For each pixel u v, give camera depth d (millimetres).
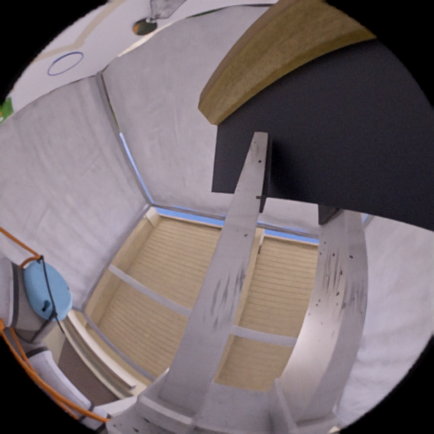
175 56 252
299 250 2152
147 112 469
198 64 277
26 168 189
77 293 474
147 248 2569
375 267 320
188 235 2664
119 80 329
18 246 182
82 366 736
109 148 558
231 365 1205
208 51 238
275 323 1502
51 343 654
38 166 247
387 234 285
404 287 145
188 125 461
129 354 1281
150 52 248
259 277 1981
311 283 1754
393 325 120
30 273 55
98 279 584
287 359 1128
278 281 1888
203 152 536
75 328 982
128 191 764
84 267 527
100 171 553
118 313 1731
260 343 1359
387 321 154
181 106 406
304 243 2136
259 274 2011
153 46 224
